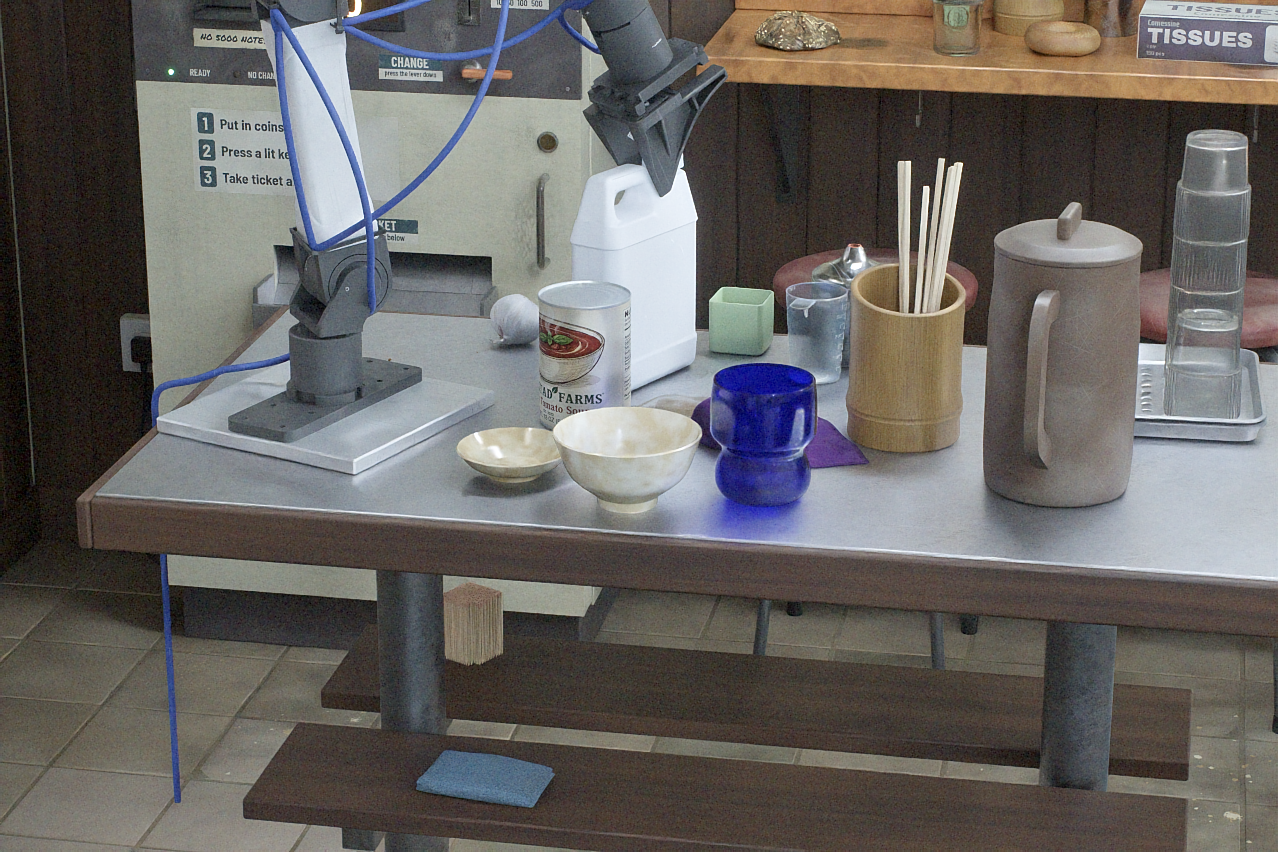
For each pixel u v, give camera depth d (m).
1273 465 2.408
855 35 4.054
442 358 2.678
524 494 2.344
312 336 2.472
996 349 2.306
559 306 2.446
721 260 4.376
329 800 2.490
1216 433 2.457
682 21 4.267
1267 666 4.269
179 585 4.560
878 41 4.013
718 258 4.376
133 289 4.580
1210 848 3.731
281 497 2.337
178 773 2.711
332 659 4.292
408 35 3.957
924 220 2.472
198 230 4.111
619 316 2.458
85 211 4.552
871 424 2.438
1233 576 2.183
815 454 2.420
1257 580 2.175
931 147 4.258
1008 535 2.259
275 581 4.272
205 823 3.795
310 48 2.377
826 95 4.262
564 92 3.941
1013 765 2.595
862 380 2.435
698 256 4.381
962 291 2.436
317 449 2.404
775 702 2.679
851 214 4.314
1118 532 2.265
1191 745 4.018
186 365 4.184
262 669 4.258
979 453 2.436
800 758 3.979
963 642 4.352
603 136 2.582
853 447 2.438
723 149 4.319
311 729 2.624
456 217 4.030
